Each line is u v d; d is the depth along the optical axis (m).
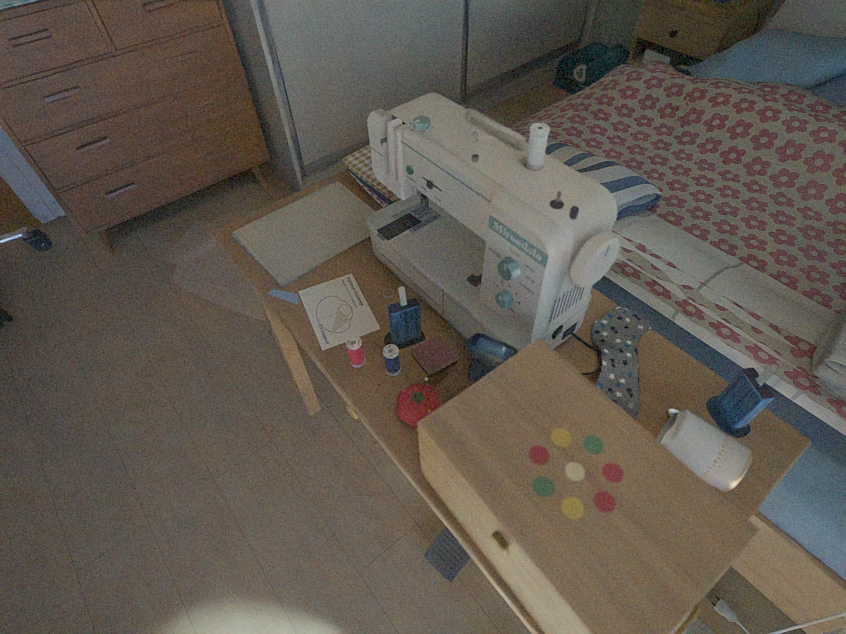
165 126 1.869
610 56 2.735
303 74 1.958
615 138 1.494
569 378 0.604
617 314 0.854
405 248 0.845
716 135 1.422
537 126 0.617
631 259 1.057
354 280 0.926
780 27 1.946
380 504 1.394
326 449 1.503
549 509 0.507
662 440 0.643
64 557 1.331
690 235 1.202
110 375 1.697
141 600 1.261
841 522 0.830
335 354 0.821
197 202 2.291
